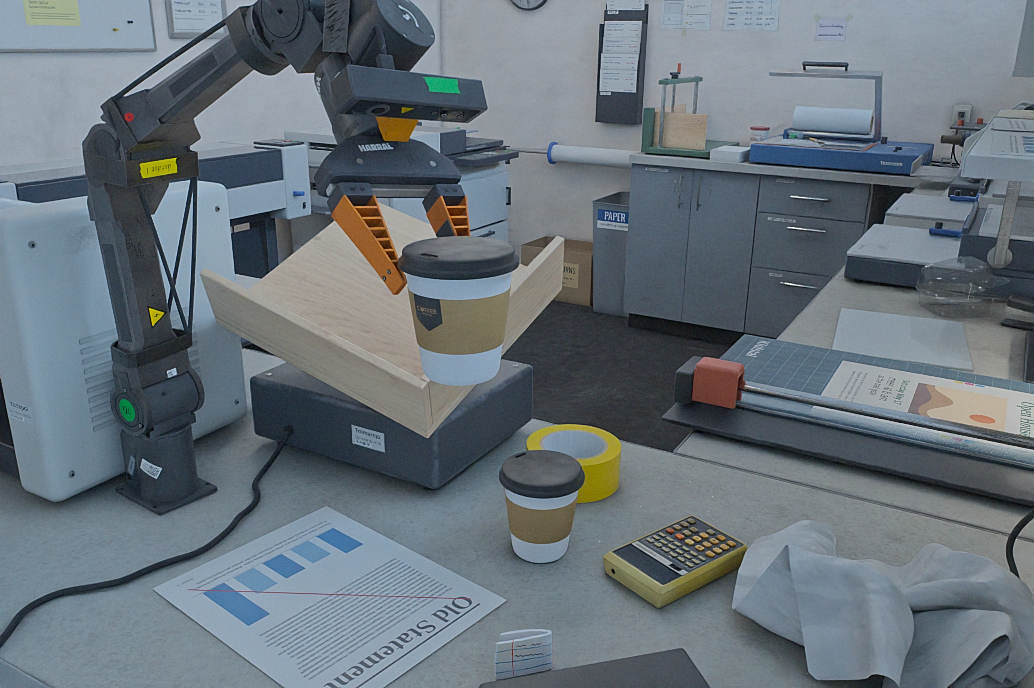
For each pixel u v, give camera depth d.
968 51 3.997
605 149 4.897
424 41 0.699
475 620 0.828
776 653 0.793
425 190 0.725
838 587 0.766
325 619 0.826
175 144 0.893
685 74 4.661
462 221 0.727
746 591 0.841
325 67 0.725
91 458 1.027
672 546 0.910
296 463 1.129
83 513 1.003
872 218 3.956
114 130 0.850
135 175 0.874
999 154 0.953
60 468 0.994
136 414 0.970
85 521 0.987
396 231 1.233
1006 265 1.862
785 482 1.102
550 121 5.127
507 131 5.286
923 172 3.406
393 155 0.707
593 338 4.450
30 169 2.904
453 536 0.970
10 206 1.074
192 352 1.129
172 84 0.824
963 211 2.545
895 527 1.003
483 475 1.106
